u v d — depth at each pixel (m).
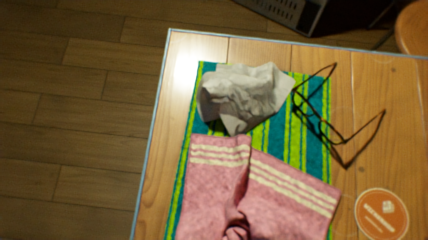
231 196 0.620
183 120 0.733
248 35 2.080
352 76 0.783
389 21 2.149
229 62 0.787
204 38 0.808
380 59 0.802
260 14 2.138
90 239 1.639
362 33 2.111
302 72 0.783
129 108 1.886
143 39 2.047
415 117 0.751
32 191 1.711
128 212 1.689
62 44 2.018
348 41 2.086
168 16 2.111
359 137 0.731
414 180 0.701
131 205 1.701
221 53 0.795
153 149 0.708
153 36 2.057
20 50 1.995
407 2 2.207
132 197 1.716
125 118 1.864
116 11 2.113
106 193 1.719
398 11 1.832
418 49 1.167
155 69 1.977
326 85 0.769
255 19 2.123
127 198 1.713
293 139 0.721
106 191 1.722
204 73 0.770
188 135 0.716
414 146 0.727
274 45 0.807
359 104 0.759
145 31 2.067
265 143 0.715
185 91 0.757
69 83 1.929
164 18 2.105
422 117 0.753
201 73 0.769
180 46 0.798
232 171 0.682
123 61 1.990
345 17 2.150
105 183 1.736
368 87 0.774
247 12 2.140
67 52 1.999
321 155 0.710
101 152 1.793
